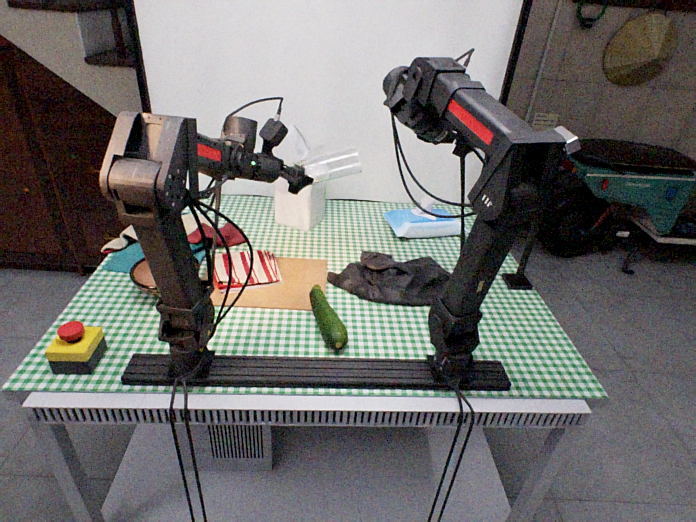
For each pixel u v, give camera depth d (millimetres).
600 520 1384
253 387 777
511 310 1022
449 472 1242
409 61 1263
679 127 2750
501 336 941
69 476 887
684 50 2518
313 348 870
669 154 2358
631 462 1569
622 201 2406
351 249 1208
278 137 882
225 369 781
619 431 1680
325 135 1361
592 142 2432
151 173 529
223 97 1292
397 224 1274
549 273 2625
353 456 1263
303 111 1326
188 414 747
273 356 816
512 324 978
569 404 798
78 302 939
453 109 641
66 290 2171
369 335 914
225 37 1209
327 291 1035
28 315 1999
